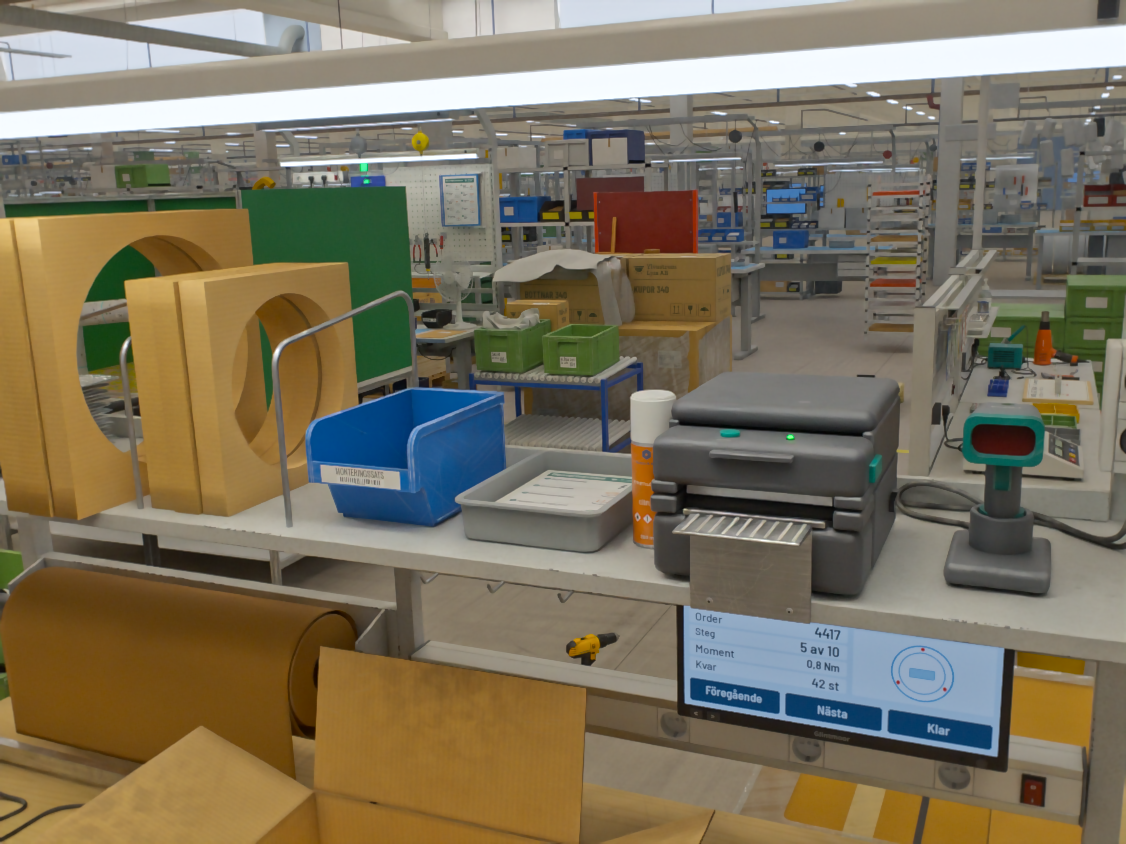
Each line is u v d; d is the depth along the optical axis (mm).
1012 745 1355
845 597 1037
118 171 10539
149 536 3347
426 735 1387
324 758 1445
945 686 1246
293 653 1583
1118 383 1157
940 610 999
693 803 3212
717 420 1099
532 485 1354
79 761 1720
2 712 1980
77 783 1731
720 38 832
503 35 916
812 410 1060
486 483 1291
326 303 1517
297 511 1373
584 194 9014
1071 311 7460
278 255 4619
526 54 899
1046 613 985
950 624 980
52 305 1312
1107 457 1177
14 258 1309
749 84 846
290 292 1443
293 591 1789
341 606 1737
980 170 5264
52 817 1638
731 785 3301
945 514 1279
